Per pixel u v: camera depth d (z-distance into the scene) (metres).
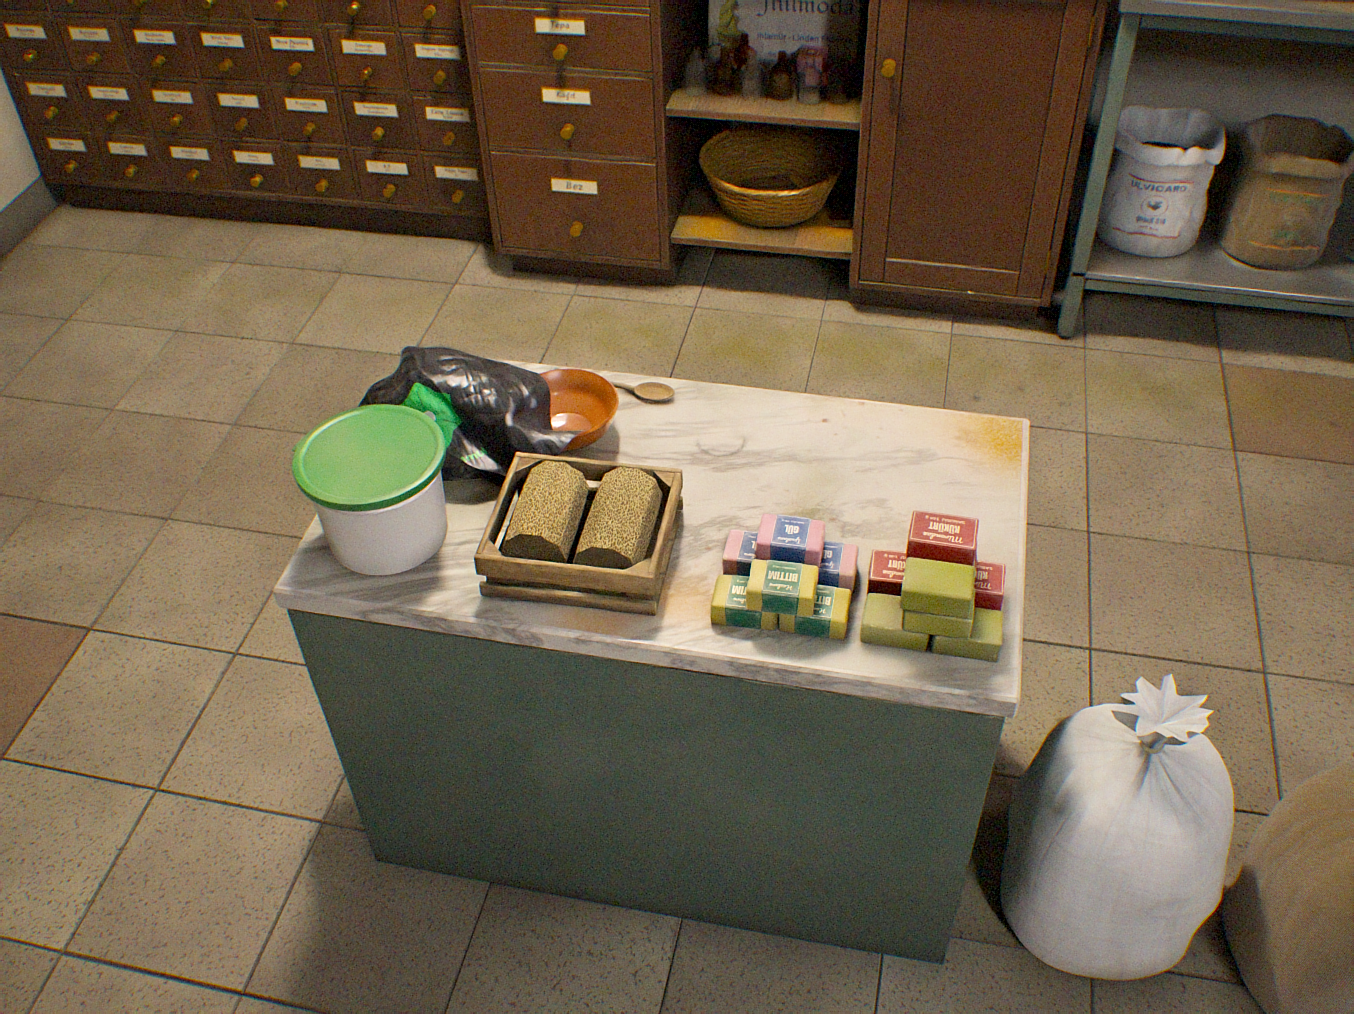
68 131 3.295
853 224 2.850
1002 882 1.903
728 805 1.691
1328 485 2.560
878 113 2.657
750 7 2.829
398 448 1.558
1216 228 2.915
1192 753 1.680
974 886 1.949
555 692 1.601
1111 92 2.514
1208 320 2.973
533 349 2.961
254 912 1.950
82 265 3.289
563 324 3.028
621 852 1.831
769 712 1.536
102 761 2.160
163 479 2.676
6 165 3.283
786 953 1.880
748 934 1.904
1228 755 2.103
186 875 1.999
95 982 1.871
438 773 1.791
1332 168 2.599
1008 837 2.008
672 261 3.057
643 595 1.519
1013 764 2.106
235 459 2.715
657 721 1.597
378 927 1.928
